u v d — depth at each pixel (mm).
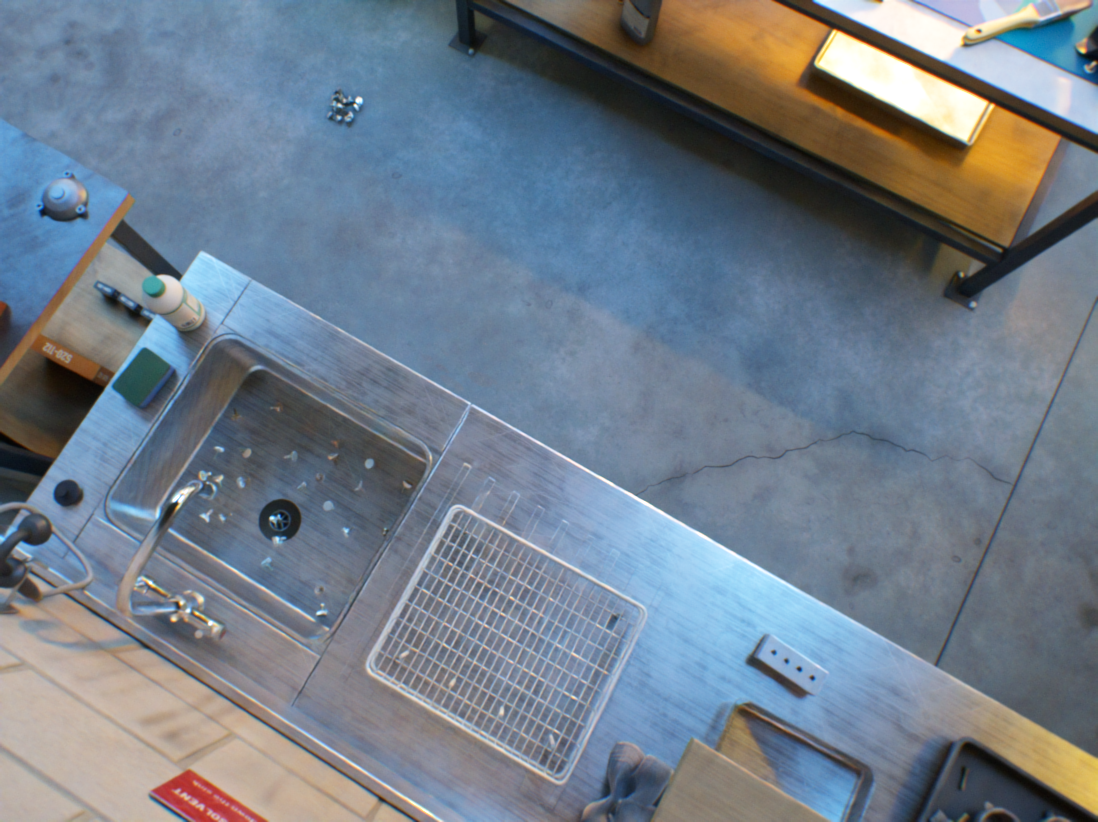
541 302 2613
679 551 1554
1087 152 2698
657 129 2742
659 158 2718
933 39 1835
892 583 2402
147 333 1668
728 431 2510
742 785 1122
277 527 1782
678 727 1485
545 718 1492
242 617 1540
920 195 2397
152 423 1627
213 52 2835
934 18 1847
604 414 2528
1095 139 1796
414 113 2770
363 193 2707
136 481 1654
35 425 2316
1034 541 2422
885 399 2525
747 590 1536
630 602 1450
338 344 1657
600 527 1567
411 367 2572
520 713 1462
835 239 2644
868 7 1856
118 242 1876
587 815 1423
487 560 1522
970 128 2439
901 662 1504
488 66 2805
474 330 2596
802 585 2405
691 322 2590
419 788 1465
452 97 2781
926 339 2565
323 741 1409
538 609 1535
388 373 1641
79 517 1587
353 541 1775
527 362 2569
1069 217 2068
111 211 1730
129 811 886
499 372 2564
